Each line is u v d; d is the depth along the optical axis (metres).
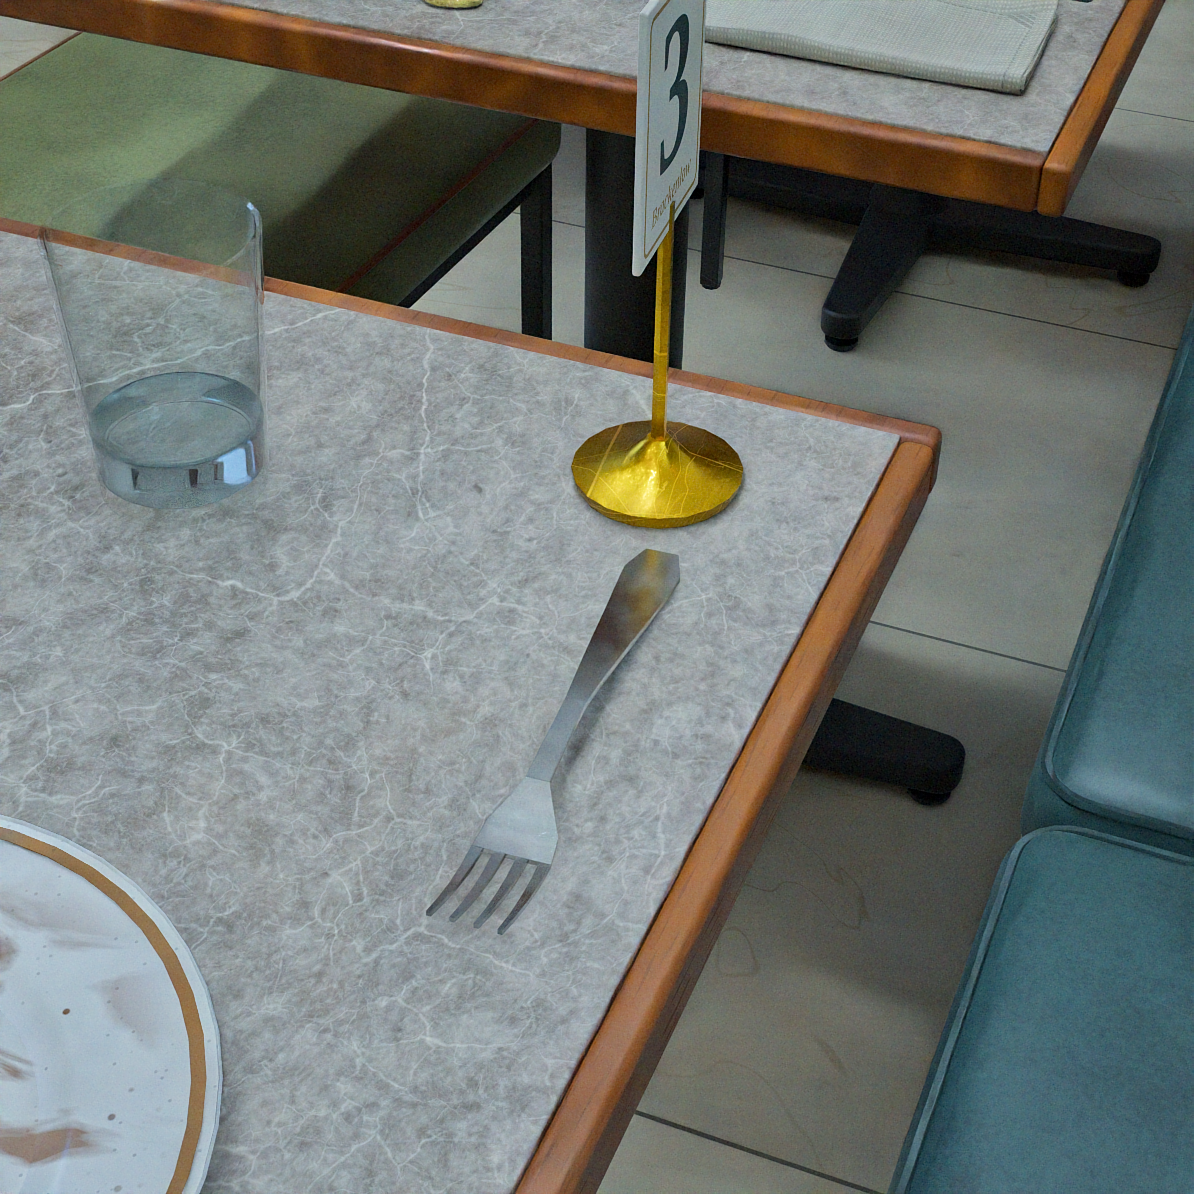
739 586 0.707
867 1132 1.433
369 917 0.583
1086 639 1.145
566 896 0.591
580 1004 0.559
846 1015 1.516
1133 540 1.215
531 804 0.610
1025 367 2.235
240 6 1.105
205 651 0.675
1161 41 2.938
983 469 2.079
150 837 0.607
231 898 0.588
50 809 0.616
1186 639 1.132
